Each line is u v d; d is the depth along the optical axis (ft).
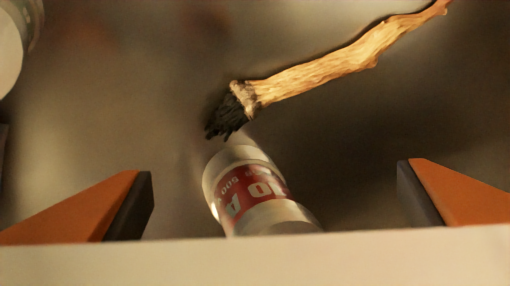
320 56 0.681
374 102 0.717
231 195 0.595
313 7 0.662
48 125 0.610
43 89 0.598
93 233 0.285
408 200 0.372
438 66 0.728
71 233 0.282
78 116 0.617
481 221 0.295
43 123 0.607
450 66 0.733
